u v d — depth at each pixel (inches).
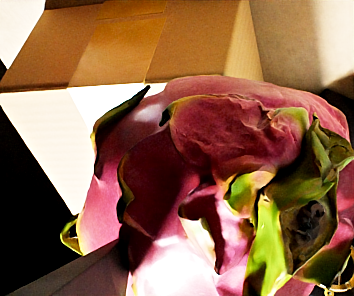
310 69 15.11
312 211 3.78
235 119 4.64
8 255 83.52
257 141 4.30
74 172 15.02
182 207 4.56
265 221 4.31
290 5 13.72
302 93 5.44
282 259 3.80
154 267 5.22
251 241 4.65
